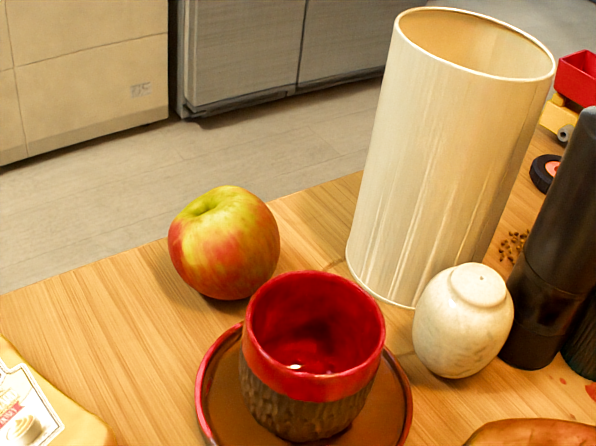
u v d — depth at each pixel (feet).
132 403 1.089
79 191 5.251
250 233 1.188
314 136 6.296
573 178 0.966
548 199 1.053
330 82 6.894
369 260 1.330
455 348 1.085
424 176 1.119
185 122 6.258
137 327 1.228
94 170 5.500
